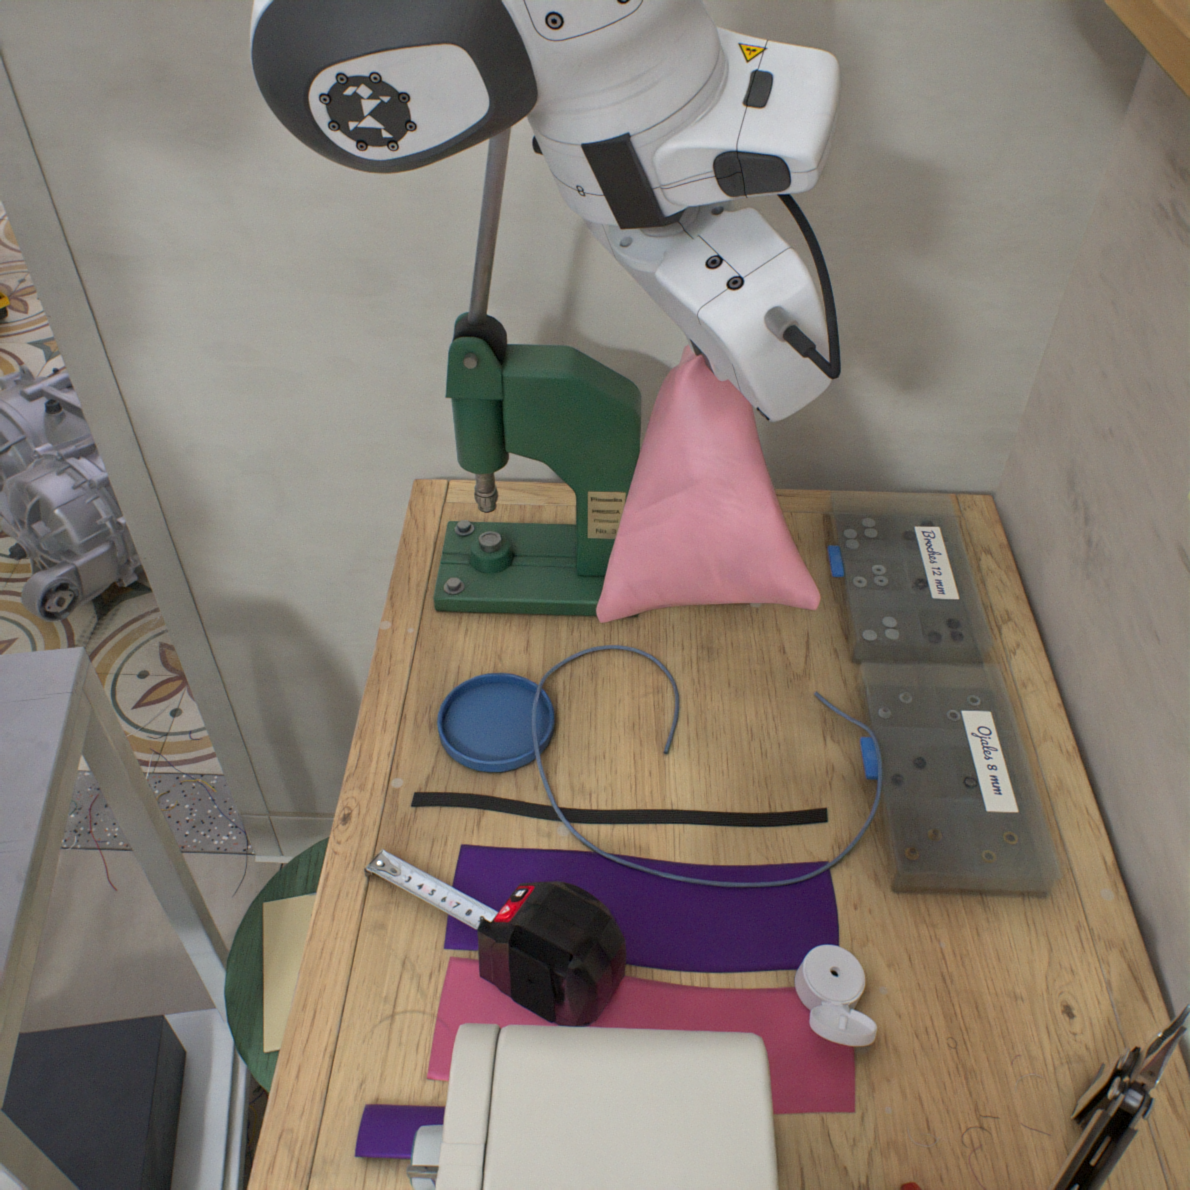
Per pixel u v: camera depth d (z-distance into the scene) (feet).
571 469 2.860
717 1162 1.232
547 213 3.031
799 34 2.688
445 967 2.377
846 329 3.258
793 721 2.859
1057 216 2.994
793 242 3.069
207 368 3.421
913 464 3.603
